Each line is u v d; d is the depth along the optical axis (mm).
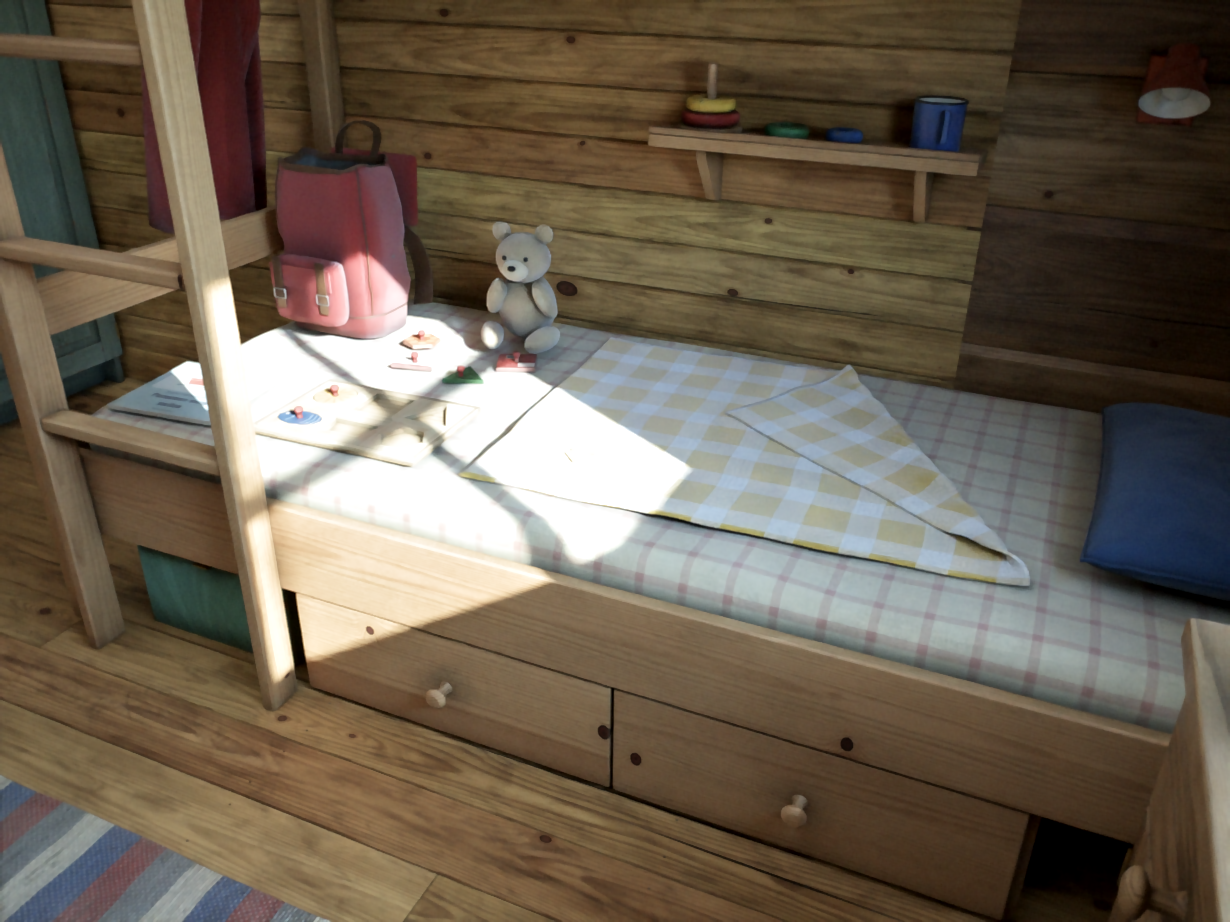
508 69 2030
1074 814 1190
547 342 1955
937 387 1881
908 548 1352
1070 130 1673
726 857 1407
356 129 2234
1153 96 1529
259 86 2071
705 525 1403
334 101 2184
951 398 1837
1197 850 657
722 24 1827
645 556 1350
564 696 1458
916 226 1835
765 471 1544
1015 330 1842
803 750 1320
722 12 1819
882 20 1719
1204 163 1616
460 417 1681
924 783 1264
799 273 1960
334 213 1920
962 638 1204
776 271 1978
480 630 1468
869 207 1855
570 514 1434
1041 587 1288
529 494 1481
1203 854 591
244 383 1444
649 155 1985
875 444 1619
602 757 1478
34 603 1916
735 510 1436
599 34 1926
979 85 1700
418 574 1472
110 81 2462
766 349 2054
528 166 2101
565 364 1942
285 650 1650
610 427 1675
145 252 1825
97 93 2497
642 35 1896
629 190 2041
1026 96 1679
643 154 1989
